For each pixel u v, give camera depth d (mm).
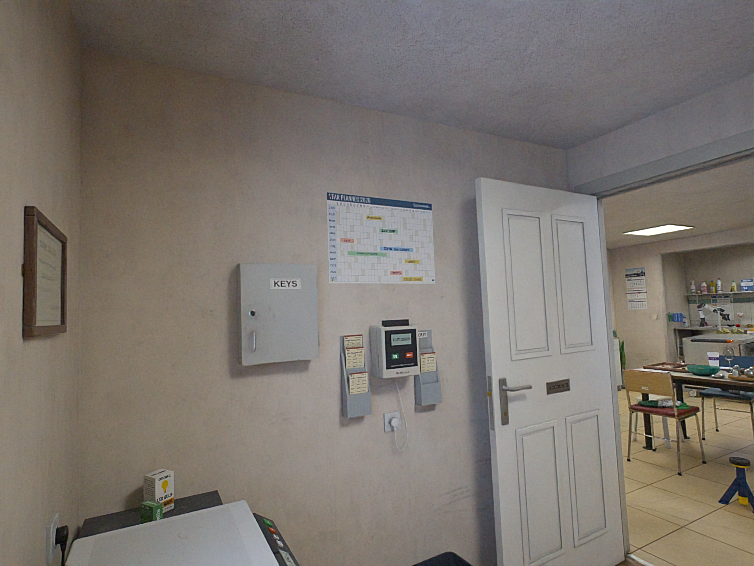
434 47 1534
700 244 6264
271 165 1735
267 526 1053
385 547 1838
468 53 1578
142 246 1494
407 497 1907
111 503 1393
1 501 673
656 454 3876
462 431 2079
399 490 1891
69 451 1216
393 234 1981
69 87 1242
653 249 6853
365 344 1870
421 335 2006
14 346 739
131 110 1512
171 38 1427
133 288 1471
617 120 2212
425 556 1926
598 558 2186
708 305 7916
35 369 870
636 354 7101
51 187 1015
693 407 3638
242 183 1675
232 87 1686
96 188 1443
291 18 1354
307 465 1706
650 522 2690
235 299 1627
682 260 8583
